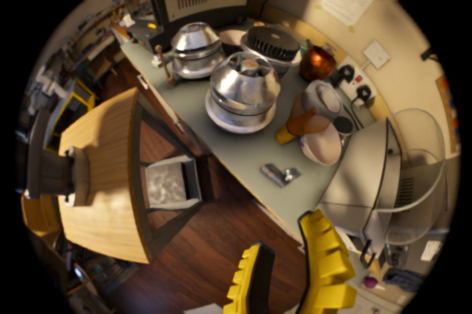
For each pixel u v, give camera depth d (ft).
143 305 1.980
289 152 0.784
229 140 0.754
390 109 0.786
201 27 0.542
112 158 0.620
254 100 0.477
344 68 0.770
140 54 0.846
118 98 0.704
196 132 0.742
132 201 0.607
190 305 2.470
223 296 2.762
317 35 0.931
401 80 0.402
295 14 0.874
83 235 0.420
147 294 2.276
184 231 3.180
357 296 1.166
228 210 3.453
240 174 0.723
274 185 0.732
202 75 0.726
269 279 0.213
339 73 0.903
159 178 2.628
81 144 0.580
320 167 0.792
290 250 3.364
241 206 3.512
